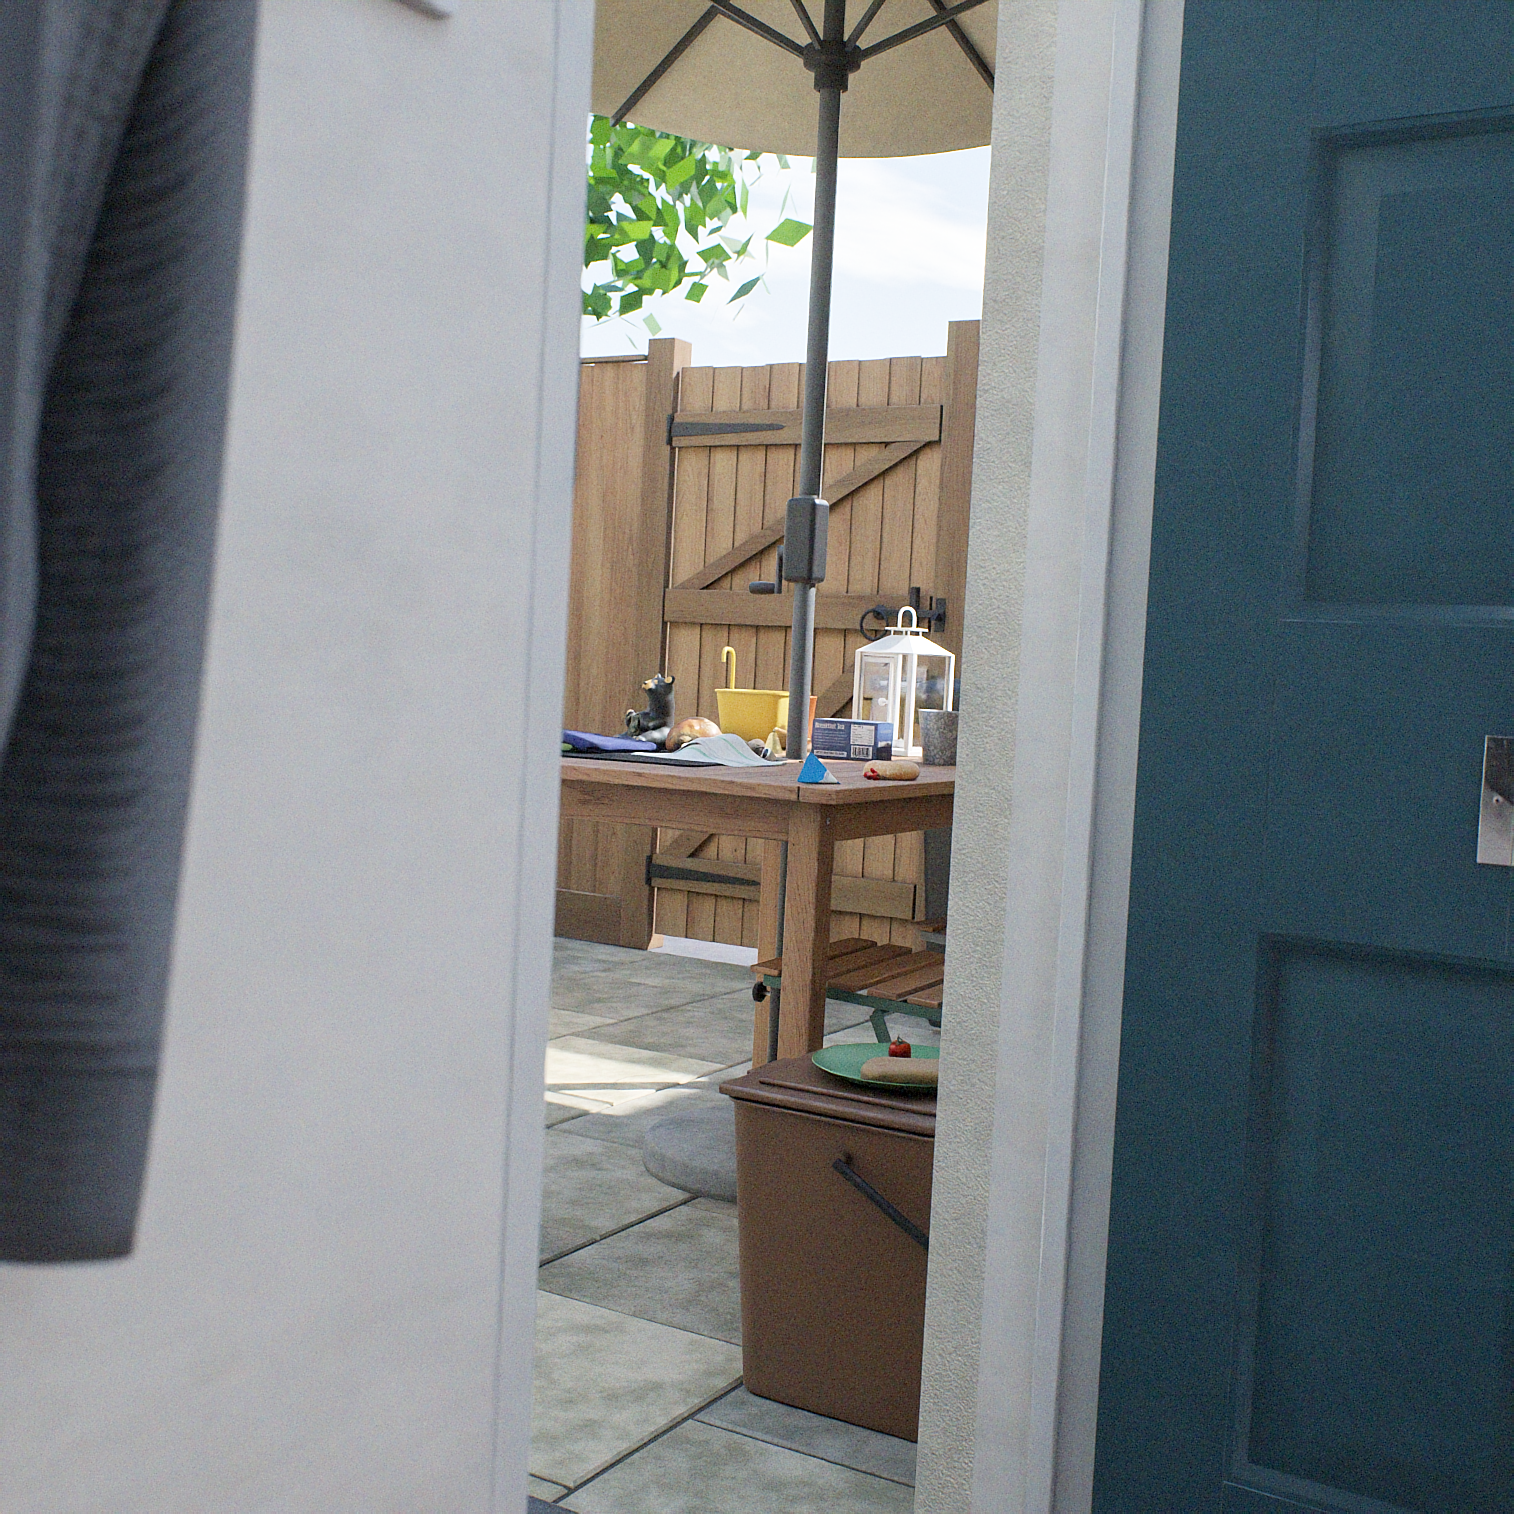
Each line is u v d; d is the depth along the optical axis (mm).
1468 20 1373
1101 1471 1554
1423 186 1398
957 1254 1709
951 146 3831
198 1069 646
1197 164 1490
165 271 440
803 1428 2089
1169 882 1513
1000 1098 1684
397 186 703
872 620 5004
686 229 13362
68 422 457
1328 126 1432
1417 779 1402
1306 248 1444
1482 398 1376
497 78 751
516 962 805
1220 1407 1496
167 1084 634
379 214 696
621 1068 3860
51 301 437
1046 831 1655
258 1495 687
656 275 11729
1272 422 1459
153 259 442
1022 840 1667
